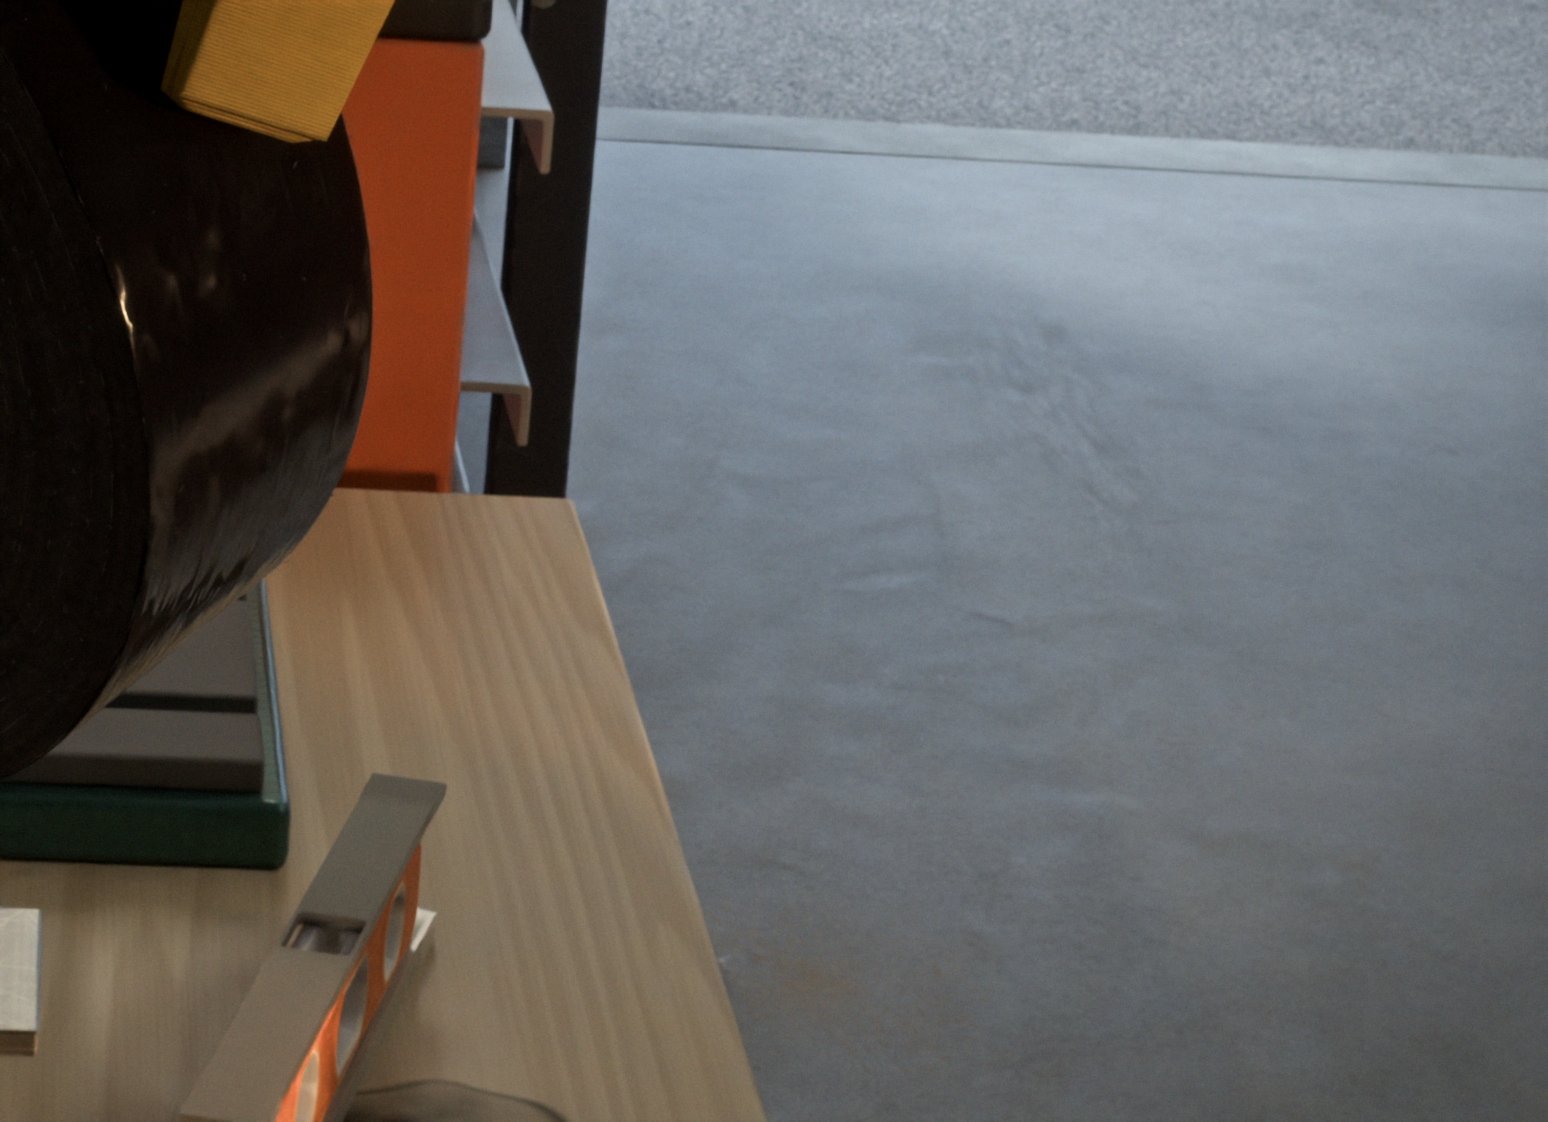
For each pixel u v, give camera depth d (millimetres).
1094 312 4812
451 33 1564
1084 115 5683
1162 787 3519
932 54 5951
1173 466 4314
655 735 3542
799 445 4286
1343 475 4328
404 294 1593
